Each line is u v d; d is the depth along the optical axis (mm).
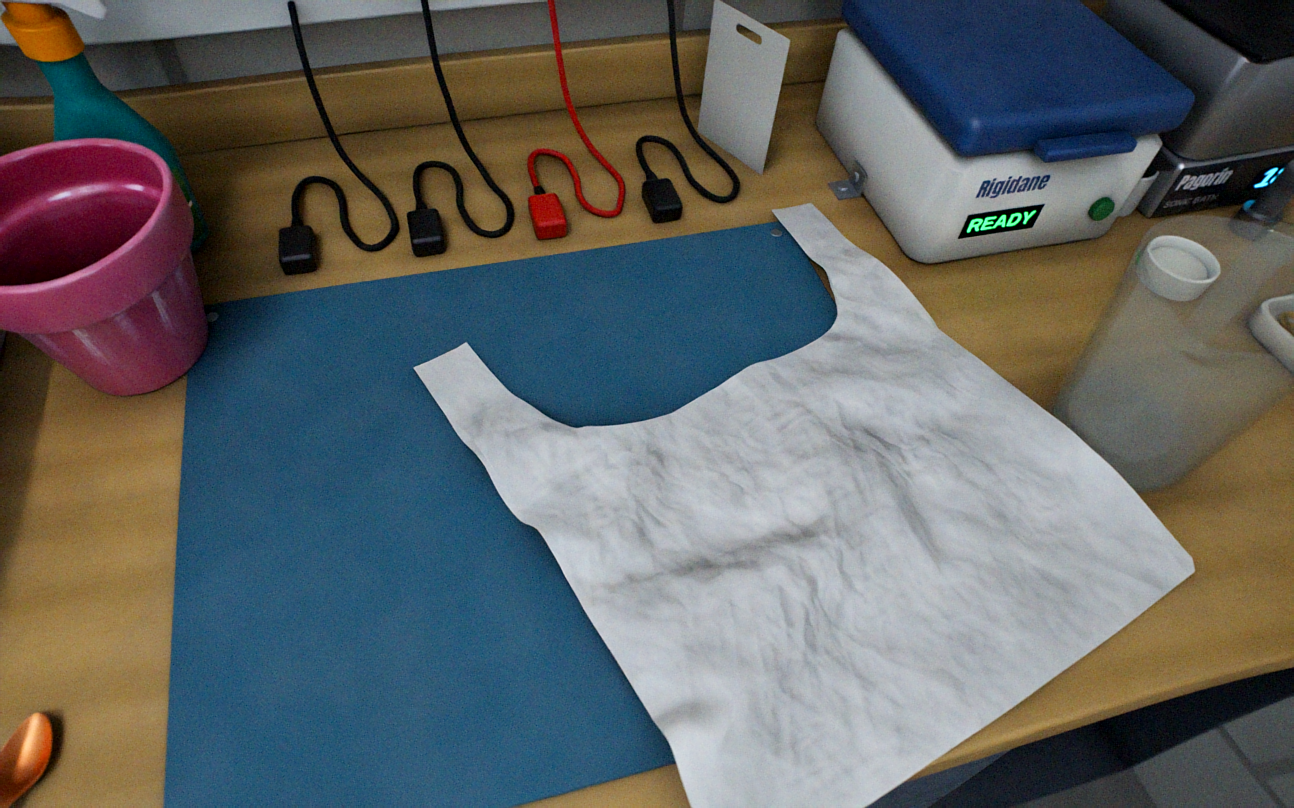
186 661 445
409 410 558
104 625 458
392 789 411
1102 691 462
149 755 417
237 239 659
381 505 511
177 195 500
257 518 502
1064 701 457
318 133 742
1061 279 674
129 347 512
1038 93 593
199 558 483
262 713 431
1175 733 1106
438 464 532
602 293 636
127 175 540
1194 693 1062
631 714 440
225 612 464
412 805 407
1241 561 518
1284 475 561
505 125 771
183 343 549
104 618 461
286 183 705
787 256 672
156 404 555
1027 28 654
